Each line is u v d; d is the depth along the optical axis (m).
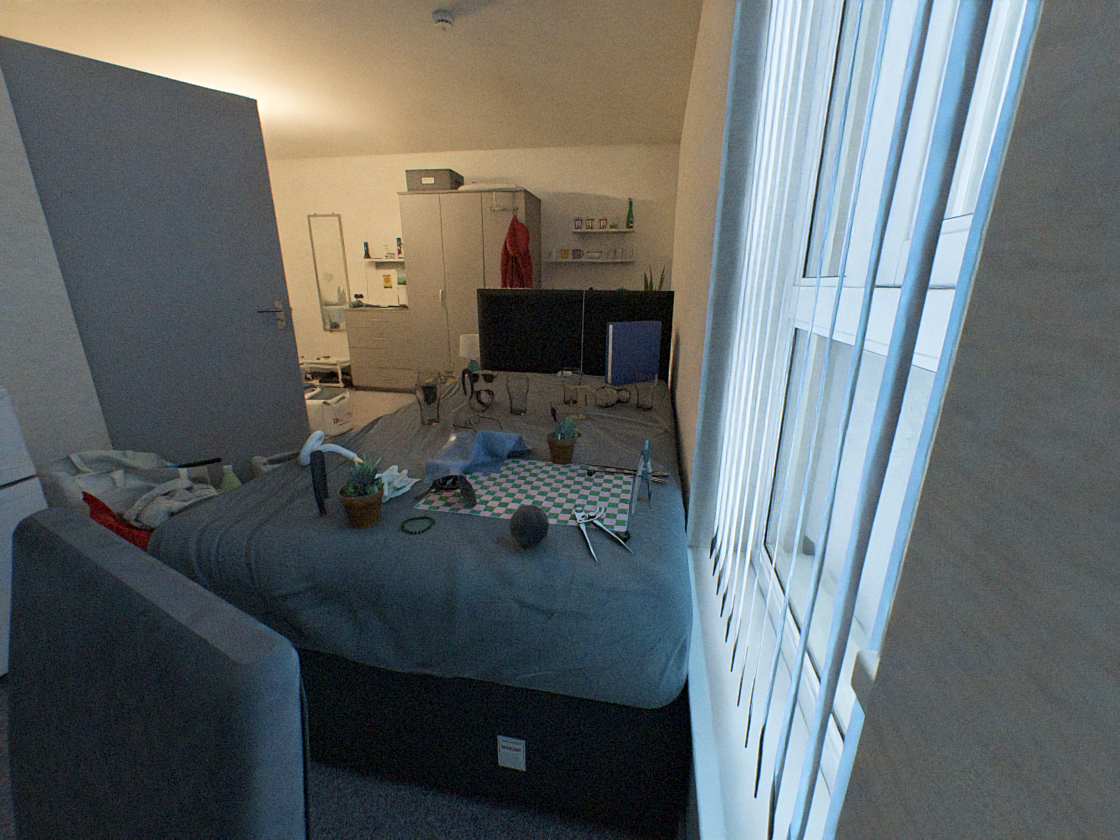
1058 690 0.132
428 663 0.865
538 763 0.940
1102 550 0.122
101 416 1.922
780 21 0.826
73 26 2.274
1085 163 0.134
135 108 1.860
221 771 0.271
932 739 0.185
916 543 0.204
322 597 0.874
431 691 0.941
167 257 2.019
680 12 2.106
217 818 0.273
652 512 1.040
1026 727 0.142
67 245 1.799
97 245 1.858
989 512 0.162
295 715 0.296
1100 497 0.123
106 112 1.805
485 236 3.990
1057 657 0.133
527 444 1.458
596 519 1.005
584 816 0.957
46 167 1.723
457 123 3.617
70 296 1.832
